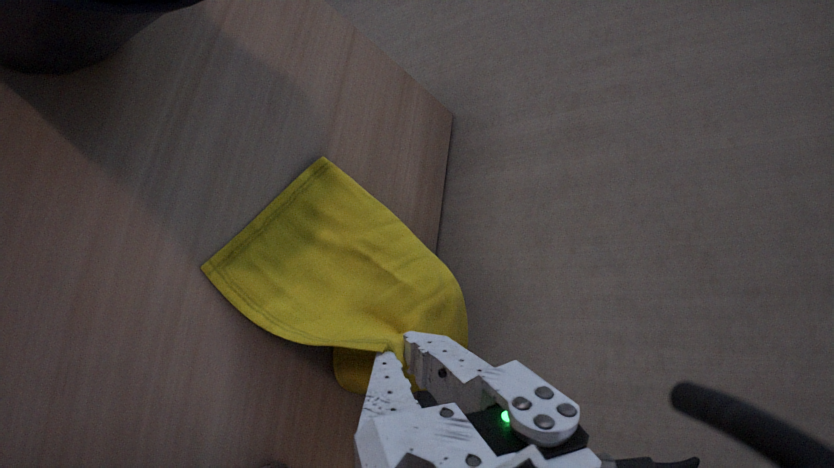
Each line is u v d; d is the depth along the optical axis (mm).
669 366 209
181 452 165
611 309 237
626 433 211
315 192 226
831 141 187
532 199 290
